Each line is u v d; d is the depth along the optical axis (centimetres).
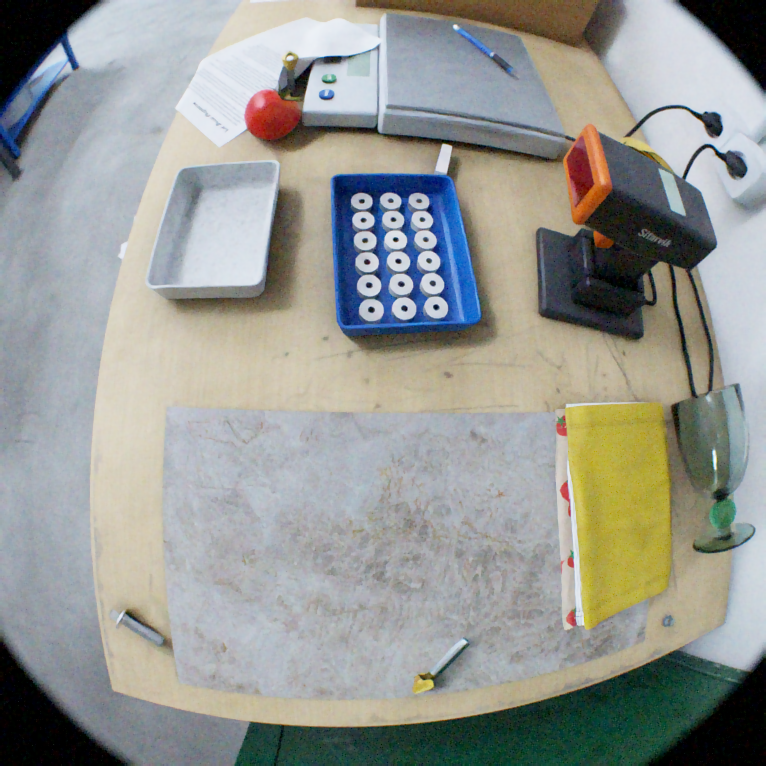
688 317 41.9
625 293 35.1
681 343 40.7
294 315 35.9
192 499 30.8
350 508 32.3
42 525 96.6
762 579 29.7
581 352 38.4
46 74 136.5
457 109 38.6
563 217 42.7
